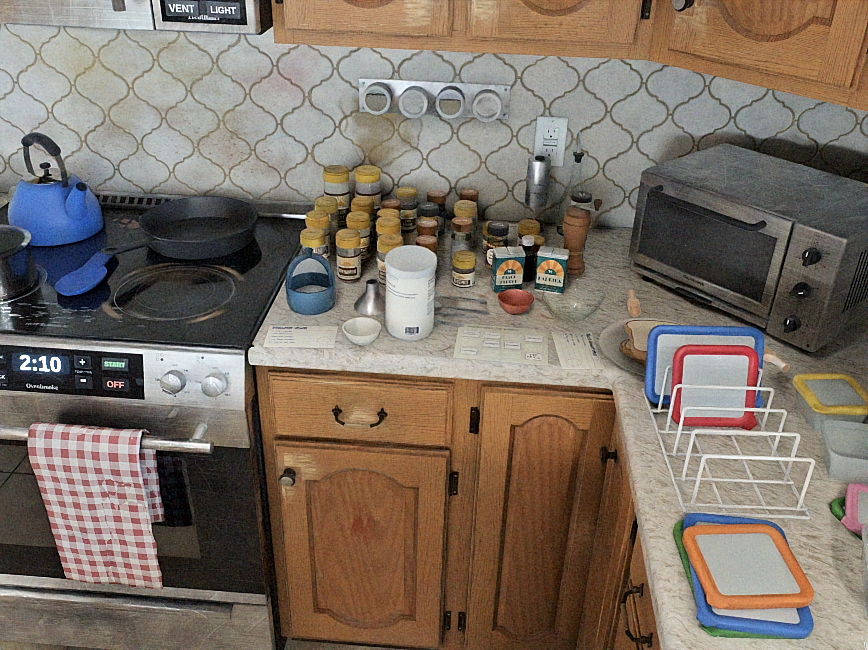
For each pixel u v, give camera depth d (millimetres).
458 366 1467
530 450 1570
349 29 1501
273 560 1808
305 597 1816
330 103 1893
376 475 1634
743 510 1150
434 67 1835
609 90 1831
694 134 1866
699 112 1840
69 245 1826
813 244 1408
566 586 1739
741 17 1333
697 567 1014
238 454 1582
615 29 1466
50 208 1793
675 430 1305
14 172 2040
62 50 1879
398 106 1882
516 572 1733
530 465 1588
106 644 1902
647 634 1127
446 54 1819
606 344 1503
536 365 1461
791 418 1341
